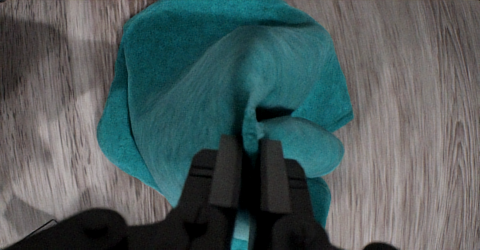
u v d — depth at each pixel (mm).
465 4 166
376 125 209
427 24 183
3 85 272
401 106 201
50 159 270
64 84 259
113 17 242
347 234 224
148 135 190
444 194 198
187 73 205
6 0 289
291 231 58
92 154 261
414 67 193
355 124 213
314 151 124
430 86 191
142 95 221
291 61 132
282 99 132
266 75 110
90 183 265
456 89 184
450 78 184
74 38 251
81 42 251
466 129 185
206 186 82
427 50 187
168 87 213
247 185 89
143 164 234
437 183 200
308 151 120
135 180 256
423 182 203
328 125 212
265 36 119
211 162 91
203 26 216
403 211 211
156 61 222
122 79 235
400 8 188
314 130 126
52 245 58
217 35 213
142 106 216
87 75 253
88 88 254
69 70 256
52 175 272
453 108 187
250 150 88
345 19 203
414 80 195
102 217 62
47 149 270
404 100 200
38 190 277
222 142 93
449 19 175
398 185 210
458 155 191
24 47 263
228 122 106
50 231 61
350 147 216
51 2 252
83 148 262
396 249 52
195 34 218
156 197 254
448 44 180
